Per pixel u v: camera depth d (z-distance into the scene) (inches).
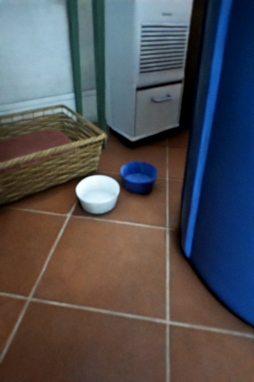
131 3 33.23
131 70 36.97
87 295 20.58
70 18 38.30
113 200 28.57
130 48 35.82
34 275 21.91
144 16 34.02
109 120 45.83
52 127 42.95
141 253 24.33
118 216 28.48
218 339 18.18
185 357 17.15
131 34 34.86
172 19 37.22
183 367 16.66
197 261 21.80
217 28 14.37
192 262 22.81
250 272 16.91
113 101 43.08
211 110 16.57
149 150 42.41
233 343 18.00
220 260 18.87
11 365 16.40
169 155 41.12
